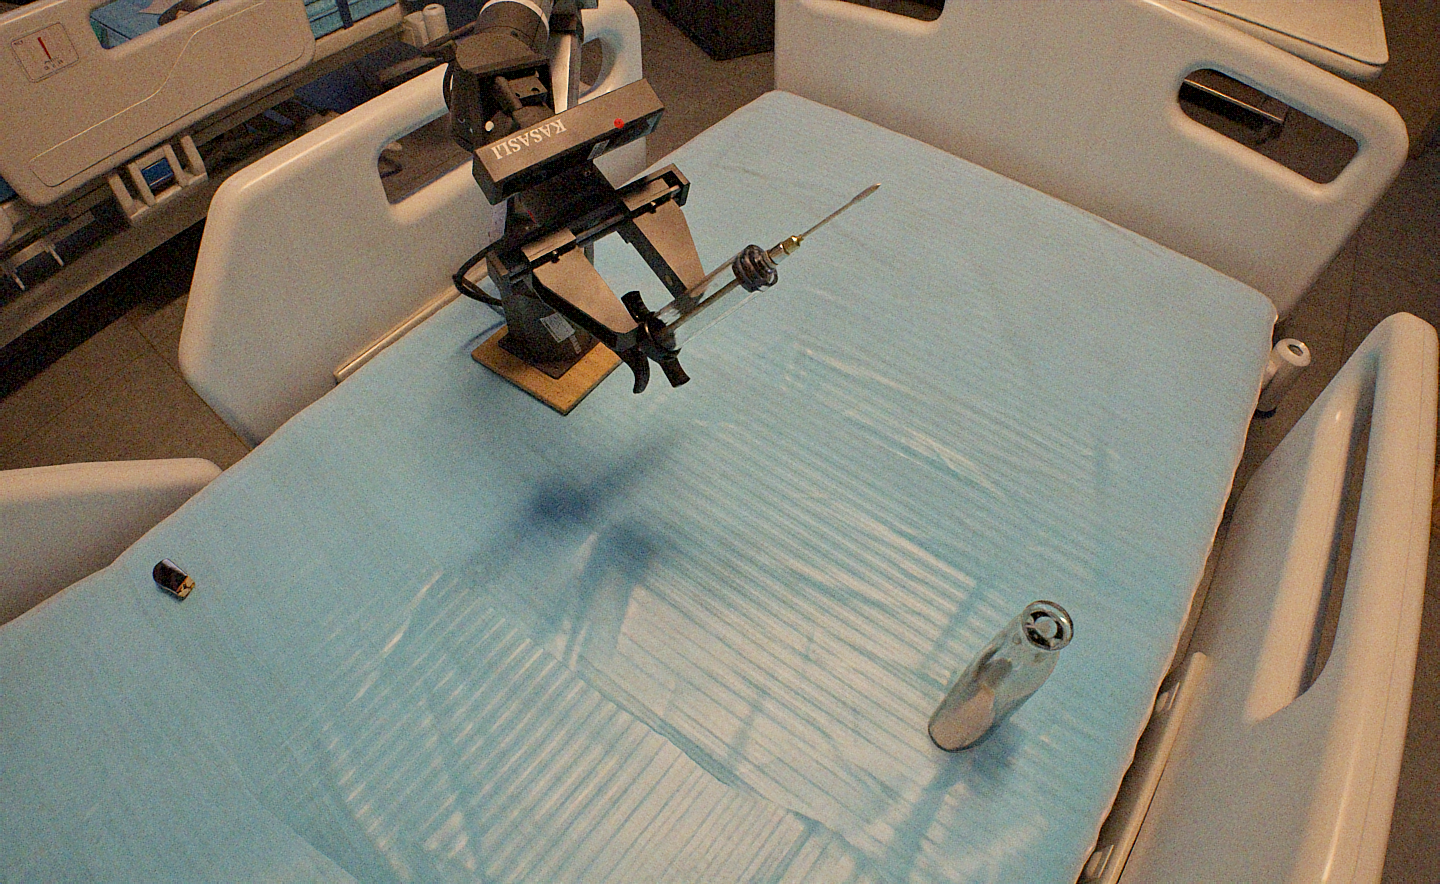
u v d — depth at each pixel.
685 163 1.082
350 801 0.529
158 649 0.593
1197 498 0.733
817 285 0.916
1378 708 0.366
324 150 0.706
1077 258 0.969
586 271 0.488
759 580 0.666
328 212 0.743
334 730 0.565
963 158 1.176
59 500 0.621
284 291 0.743
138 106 1.283
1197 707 0.600
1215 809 0.454
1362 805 0.333
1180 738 0.596
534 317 0.762
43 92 1.130
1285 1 0.941
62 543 0.640
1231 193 0.948
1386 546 0.438
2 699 0.519
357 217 0.777
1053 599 0.660
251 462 0.733
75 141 1.213
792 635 0.634
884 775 0.561
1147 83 0.931
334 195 0.740
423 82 0.776
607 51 0.993
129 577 0.638
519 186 0.455
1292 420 1.636
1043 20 0.964
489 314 0.874
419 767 0.551
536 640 0.622
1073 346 0.864
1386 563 0.429
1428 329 0.576
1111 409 0.804
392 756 0.555
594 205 0.508
